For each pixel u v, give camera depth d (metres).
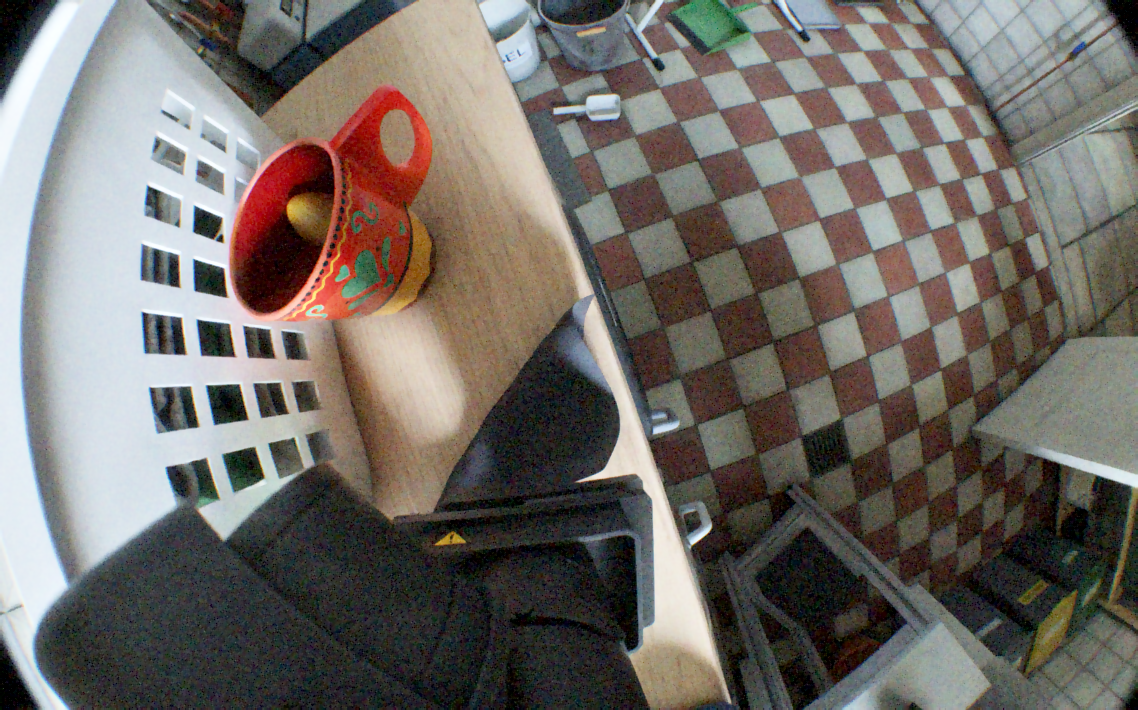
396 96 0.133
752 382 1.067
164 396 0.136
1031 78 0.518
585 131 1.104
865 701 0.358
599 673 0.070
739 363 1.071
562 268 0.229
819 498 1.045
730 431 1.084
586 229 1.121
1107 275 0.699
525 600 0.091
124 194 0.079
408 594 0.052
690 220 1.071
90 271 0.065
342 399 0.244
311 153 0.149
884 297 0.984
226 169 0.151
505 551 0.119
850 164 0.972
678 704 0.232
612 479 0.164
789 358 1.046
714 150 1.046
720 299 1.071
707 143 1.048
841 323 1.013
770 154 1.018
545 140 1.121
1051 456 0.545
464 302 0.240
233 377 0.146
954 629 0.686
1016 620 0.614
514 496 0.154
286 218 0.180
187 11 0.334
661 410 0.732
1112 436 0.363
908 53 0.872
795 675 1.071
